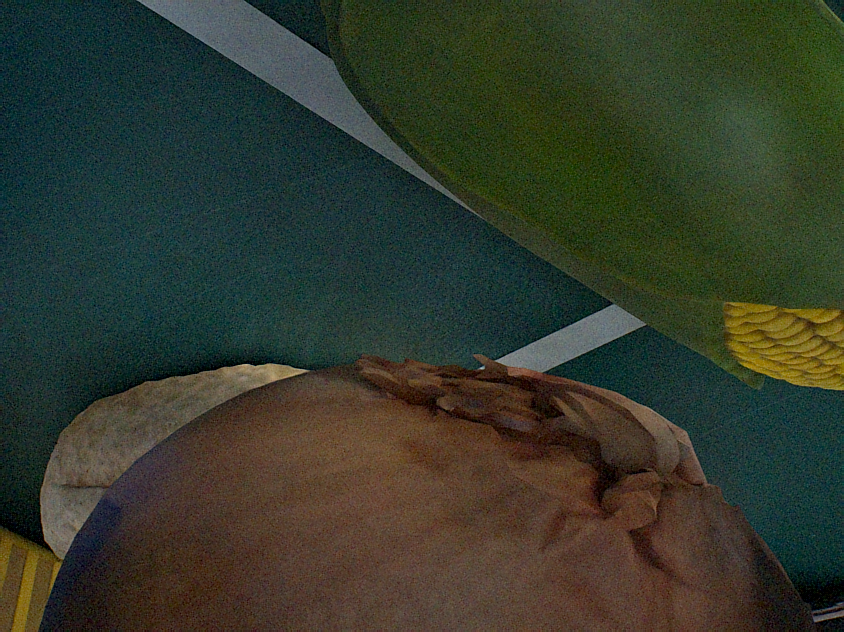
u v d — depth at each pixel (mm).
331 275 229
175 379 249
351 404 94
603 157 125
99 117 192
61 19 175
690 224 132
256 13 175
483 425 90
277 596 76
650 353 255
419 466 85
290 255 223
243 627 76
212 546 81
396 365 95
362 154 201
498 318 242
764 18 127
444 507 82
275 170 204
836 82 137
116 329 241
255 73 185
